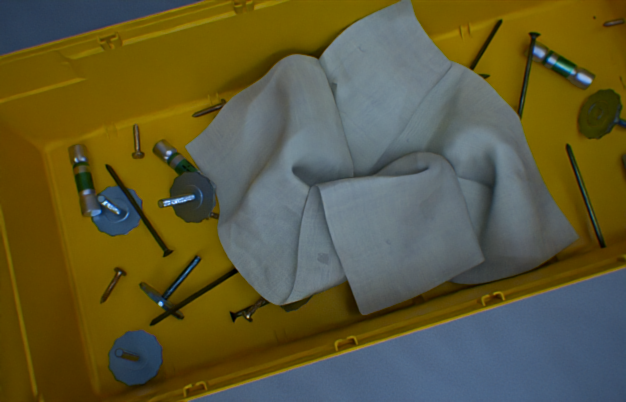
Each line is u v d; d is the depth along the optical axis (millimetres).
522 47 505
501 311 464
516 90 497
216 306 463
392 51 464
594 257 407
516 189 439
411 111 471
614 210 477
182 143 490
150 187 483
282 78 446
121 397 412
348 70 459
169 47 420
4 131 438
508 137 450
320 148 428
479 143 450
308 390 453
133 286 467
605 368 455
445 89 488
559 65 489
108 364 455
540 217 453
